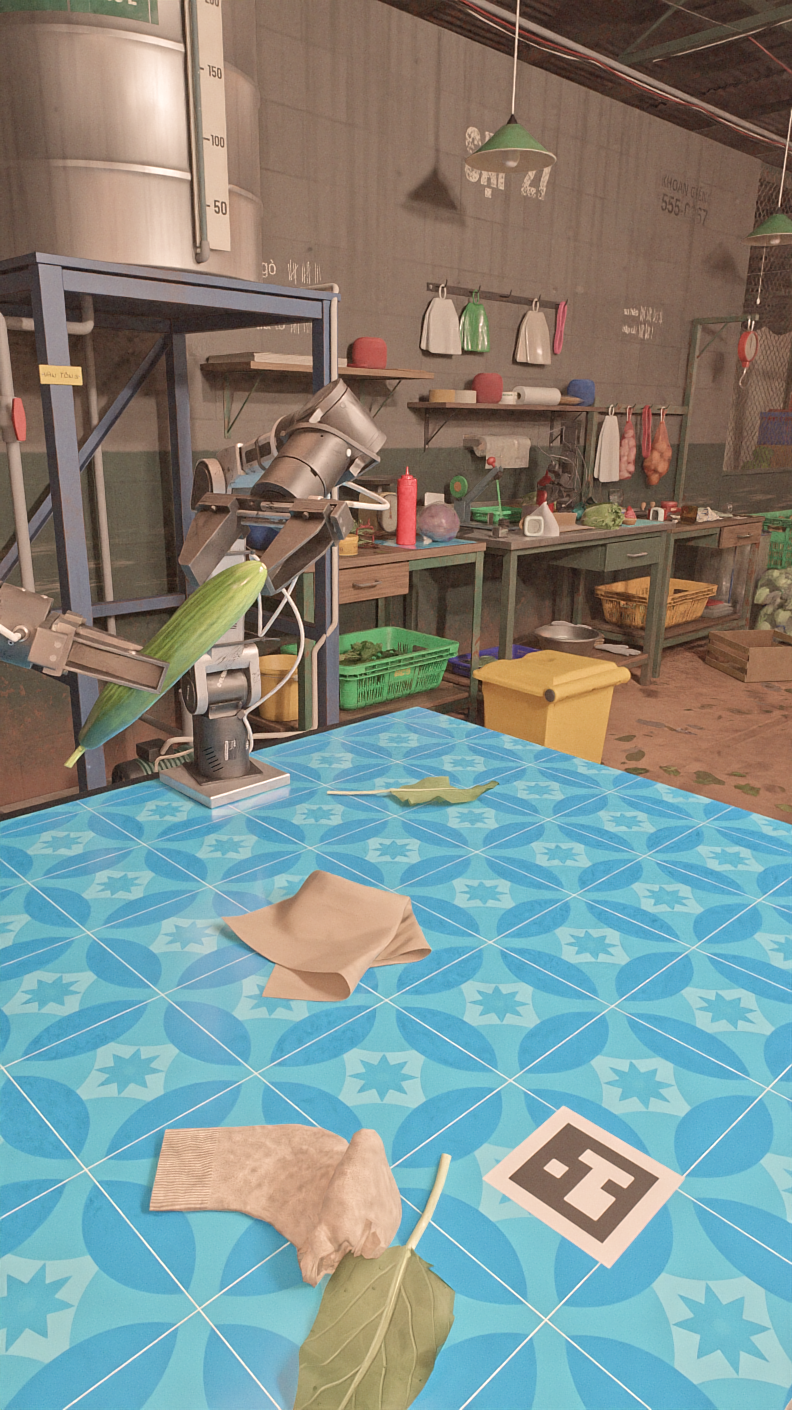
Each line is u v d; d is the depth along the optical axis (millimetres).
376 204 3463
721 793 3193
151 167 2026
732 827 1180
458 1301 543
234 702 1236
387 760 1391
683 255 4882
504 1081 721
